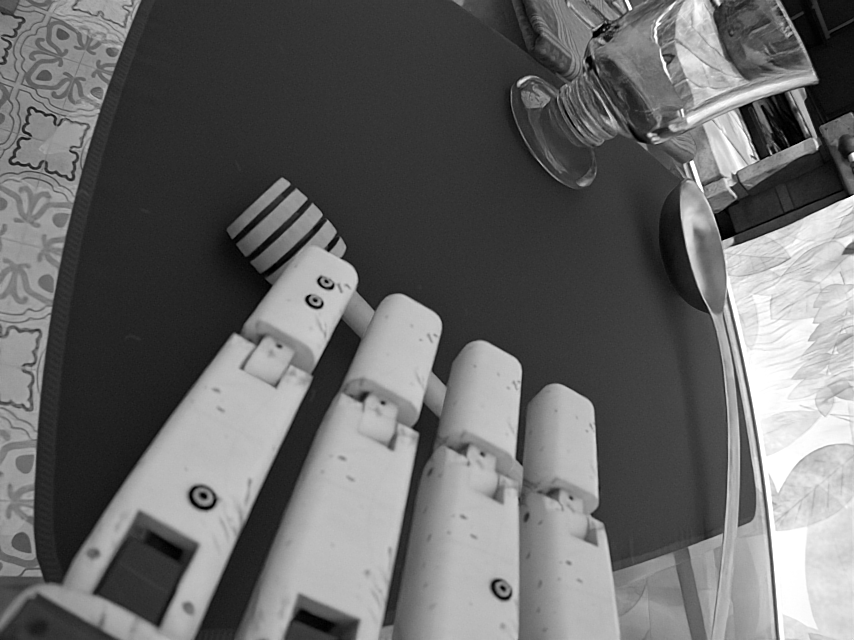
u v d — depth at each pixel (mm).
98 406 115
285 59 188
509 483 97
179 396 130
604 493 241
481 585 74
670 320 352
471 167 246
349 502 74
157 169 142
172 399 128
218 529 60
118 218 131
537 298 249
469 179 242
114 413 117
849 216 421
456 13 287
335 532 69
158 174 142
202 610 52
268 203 139
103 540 50
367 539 70
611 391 270
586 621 77
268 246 142
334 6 217
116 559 51
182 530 57
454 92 257
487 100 276
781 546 414
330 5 215
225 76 167
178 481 62
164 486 60
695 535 295
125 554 52
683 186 370
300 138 182
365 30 226
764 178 526
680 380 336
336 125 196
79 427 110
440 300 205
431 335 114
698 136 575
